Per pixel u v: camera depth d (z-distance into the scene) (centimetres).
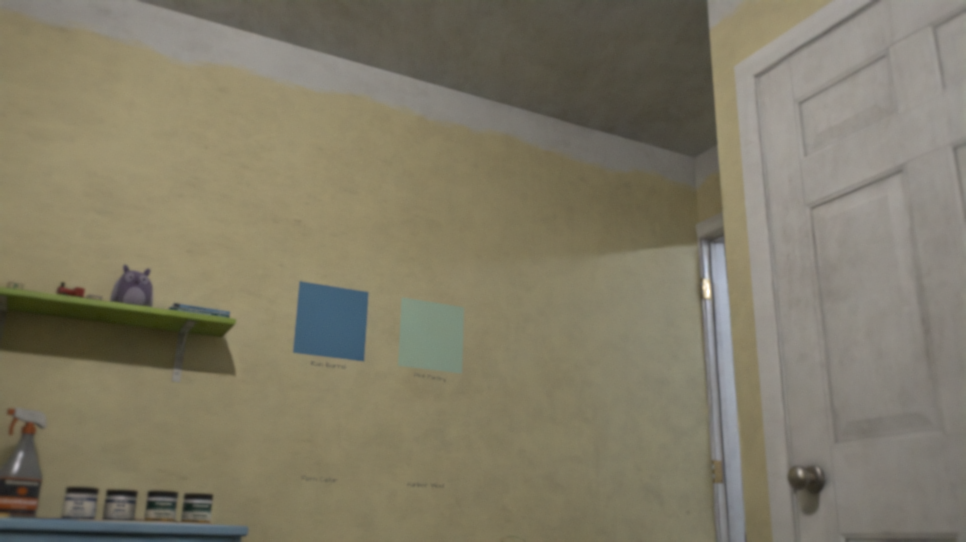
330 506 262.6
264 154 283.8
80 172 254.9
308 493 260.6
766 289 219.9
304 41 297.9
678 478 327.0
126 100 267.2
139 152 264.7
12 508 211.6
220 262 267.2
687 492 327.2
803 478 193.4
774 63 231.6
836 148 208.2
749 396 220.7
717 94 251.8
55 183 250.7
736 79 242.9
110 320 243.7
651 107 336.8
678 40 292.5
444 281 302.6
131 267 254.3
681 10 276.3
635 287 342.7
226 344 261.2
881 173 195.3
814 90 217.9
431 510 277.4
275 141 286.9
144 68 272.7
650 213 357.3
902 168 190.8
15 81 253.2
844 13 211.5
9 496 211.9
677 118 344.8
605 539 304.8
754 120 234.3
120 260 253.4
